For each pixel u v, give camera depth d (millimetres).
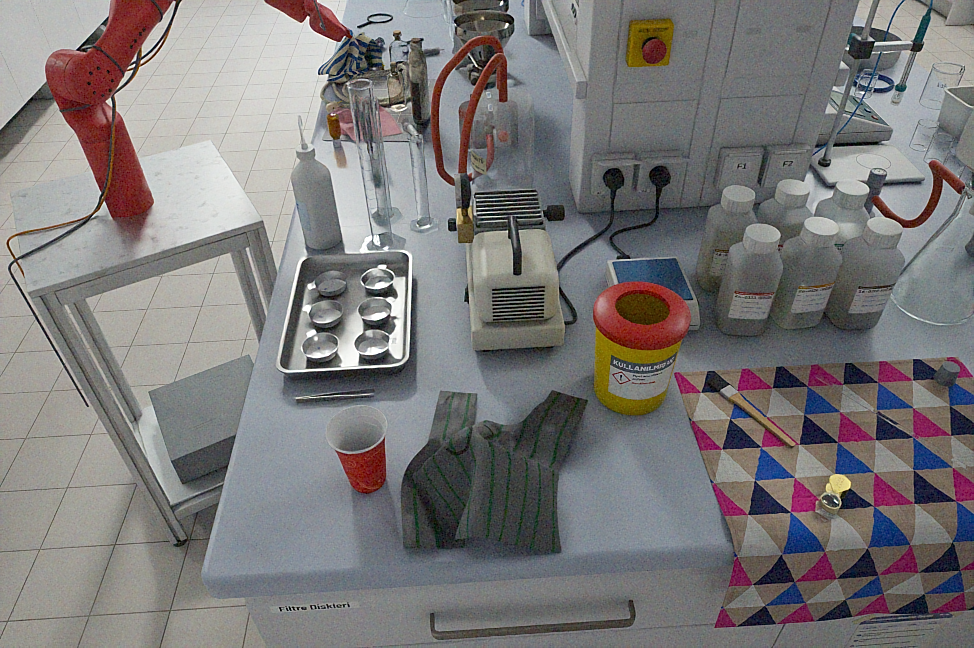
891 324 1222
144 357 2505
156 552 1939
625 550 920
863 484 983
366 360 1187
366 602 1020
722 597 1070
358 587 924
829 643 1196
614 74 1302
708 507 964
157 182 1642
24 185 3396
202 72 4336
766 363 1161
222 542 943
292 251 1421
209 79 4256
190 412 1973
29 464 2171
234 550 934
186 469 1894
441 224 1478
